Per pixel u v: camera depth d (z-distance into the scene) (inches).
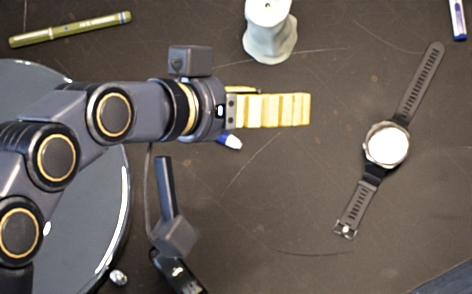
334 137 57.23
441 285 84.71
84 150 35.65
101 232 55.66
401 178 56.74
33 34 58.14
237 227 56.65
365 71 57.75
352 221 56.31
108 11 58.84
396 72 57.68
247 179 57.05
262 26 53.81
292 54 58.05
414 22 58.09
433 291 84.66
